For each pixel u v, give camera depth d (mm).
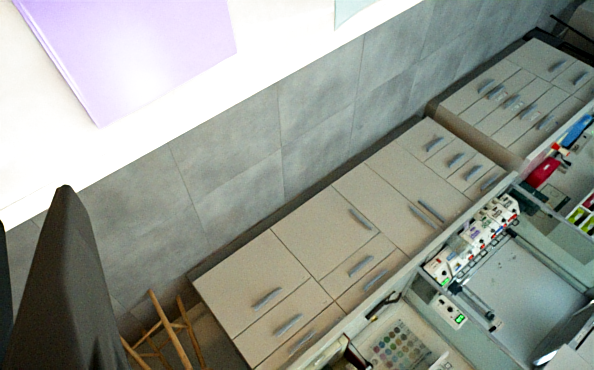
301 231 2719
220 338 2820
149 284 2423
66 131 399
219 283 2522
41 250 84
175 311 2863
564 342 2412
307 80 2151
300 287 2494
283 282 2515
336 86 2364
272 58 520
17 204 415
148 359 2751
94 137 424
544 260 3118
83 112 398
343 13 551
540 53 3623
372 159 3058
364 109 2761
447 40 2903
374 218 2763
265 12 465
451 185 2911
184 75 435
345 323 2319
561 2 3951
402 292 2941
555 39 3775
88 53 354
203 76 466
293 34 517
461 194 2857
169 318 2872
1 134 360
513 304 2943
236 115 1966
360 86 2536
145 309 2580
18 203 415
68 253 86
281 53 525
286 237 2696
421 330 2866
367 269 2551
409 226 2720
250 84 524
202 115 504
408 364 2726
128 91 403
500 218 2859
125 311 2445
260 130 2164
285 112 2205
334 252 2624
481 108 3249
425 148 3107
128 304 2414
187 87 461
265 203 2707
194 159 1972
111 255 2029
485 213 2793
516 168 3023
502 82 3426
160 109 456
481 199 2778
